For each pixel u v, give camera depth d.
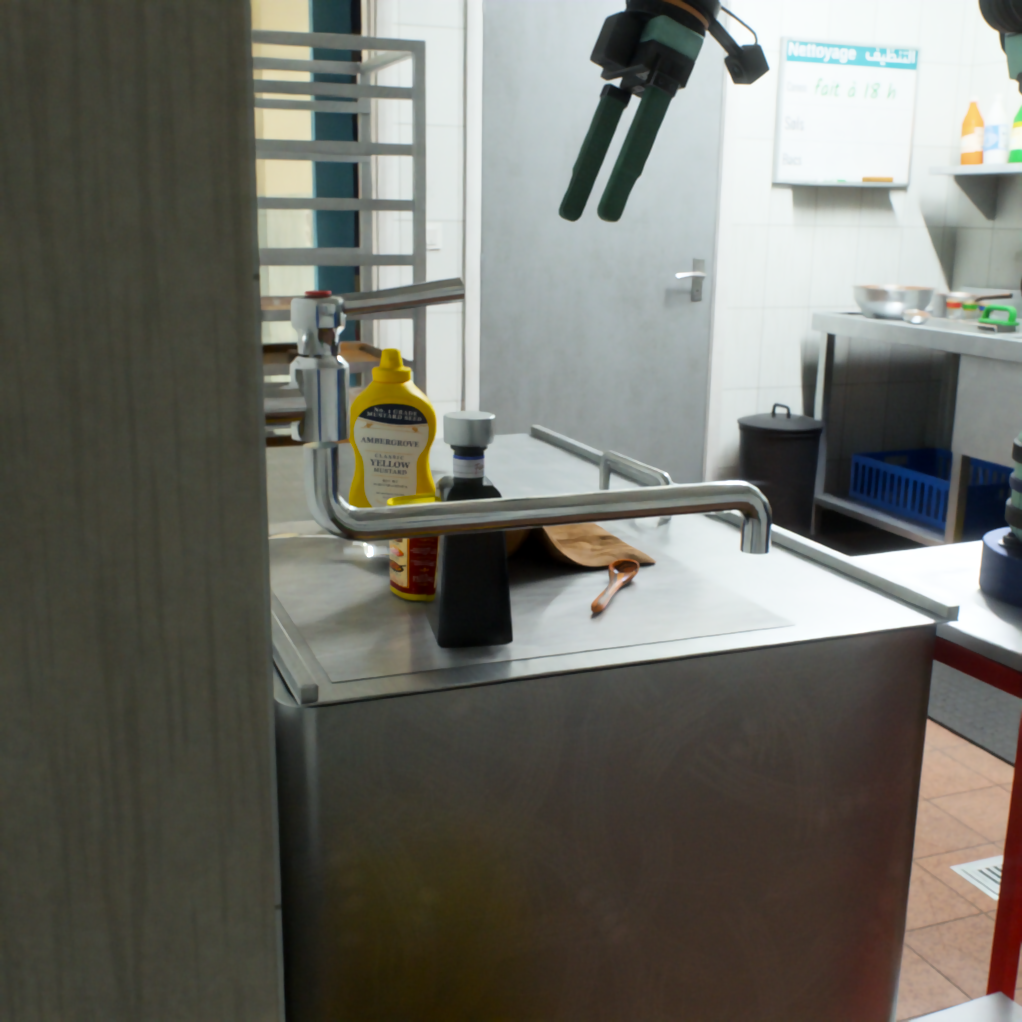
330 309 0.679
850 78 4.428
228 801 0.568
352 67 2.803
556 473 1.610
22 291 0.487
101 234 0.493
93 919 0.557
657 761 0.972
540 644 0.968
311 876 0.886
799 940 1.071
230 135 0.502
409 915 0.921
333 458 0.705
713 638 0.990
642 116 0.876
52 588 0.517
